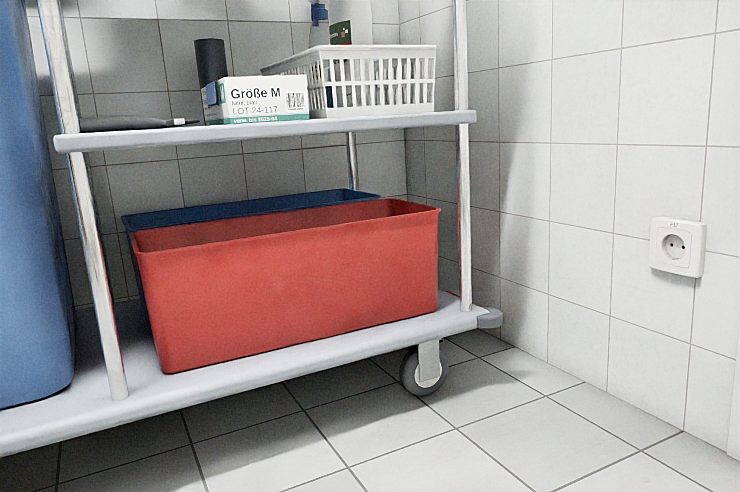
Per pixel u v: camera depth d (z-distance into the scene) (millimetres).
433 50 936
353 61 946
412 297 971
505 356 1185
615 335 973
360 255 907
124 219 1058
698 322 828
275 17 1300
